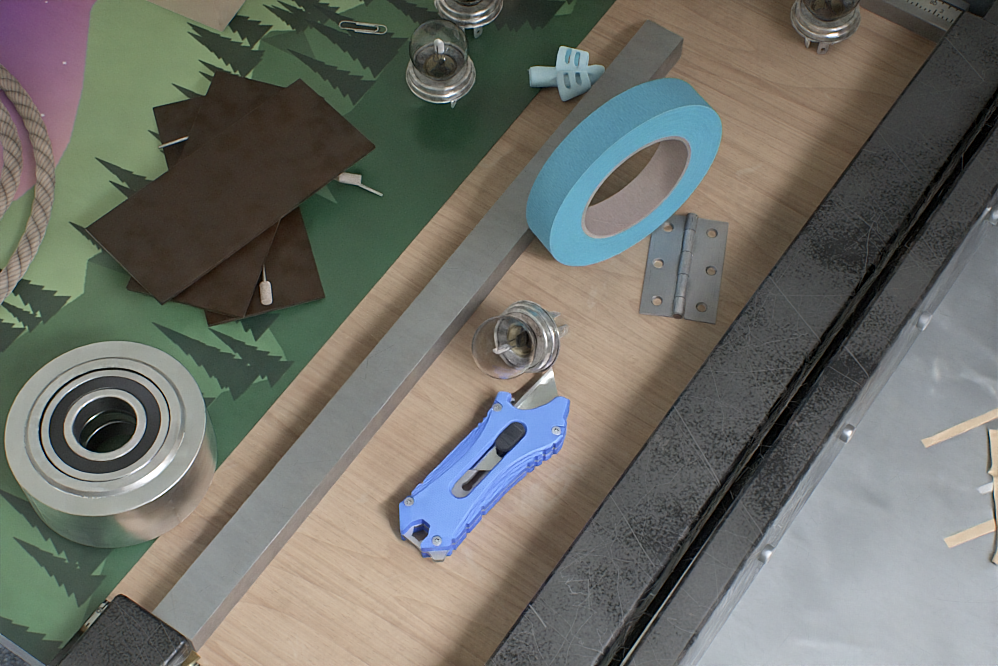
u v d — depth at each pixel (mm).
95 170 1126
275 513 985
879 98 1149
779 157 1127
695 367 1052
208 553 974
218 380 1049
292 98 1125
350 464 1022
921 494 1145
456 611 976
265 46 1175
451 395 1044
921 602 1109
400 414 1038
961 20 1119
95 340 1064
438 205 1111
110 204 1113
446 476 999
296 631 972
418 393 1045
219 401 1042
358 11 1189
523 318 1029
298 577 987
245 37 1179
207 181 1092
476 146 1133
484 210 1109
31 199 1115
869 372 974
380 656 964
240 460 1024
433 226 1104
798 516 1138
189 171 1095
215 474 1020
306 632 971
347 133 1113
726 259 1089
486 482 997
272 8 1191
